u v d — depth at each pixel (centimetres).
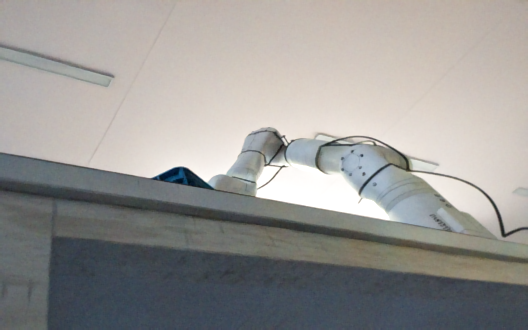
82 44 160.2
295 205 41.5
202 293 44.2
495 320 69.9
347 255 39.4
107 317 43.4
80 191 30.5
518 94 230.2
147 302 43.0
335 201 263.6
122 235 29.5
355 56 190.1
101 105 180.1
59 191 30.1
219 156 215.3
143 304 43.1
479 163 267.0
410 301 57.0
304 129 214.7
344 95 204.6
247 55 178.0
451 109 227.3
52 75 166.4
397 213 70.6
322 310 53.2
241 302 47.3
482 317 67.5
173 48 168.9
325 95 202.1
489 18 191.1
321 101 204.1
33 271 24.2
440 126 235.0
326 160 95.5
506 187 293.2
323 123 214.6
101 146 195.2
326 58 187.6
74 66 165.0
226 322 49.9
